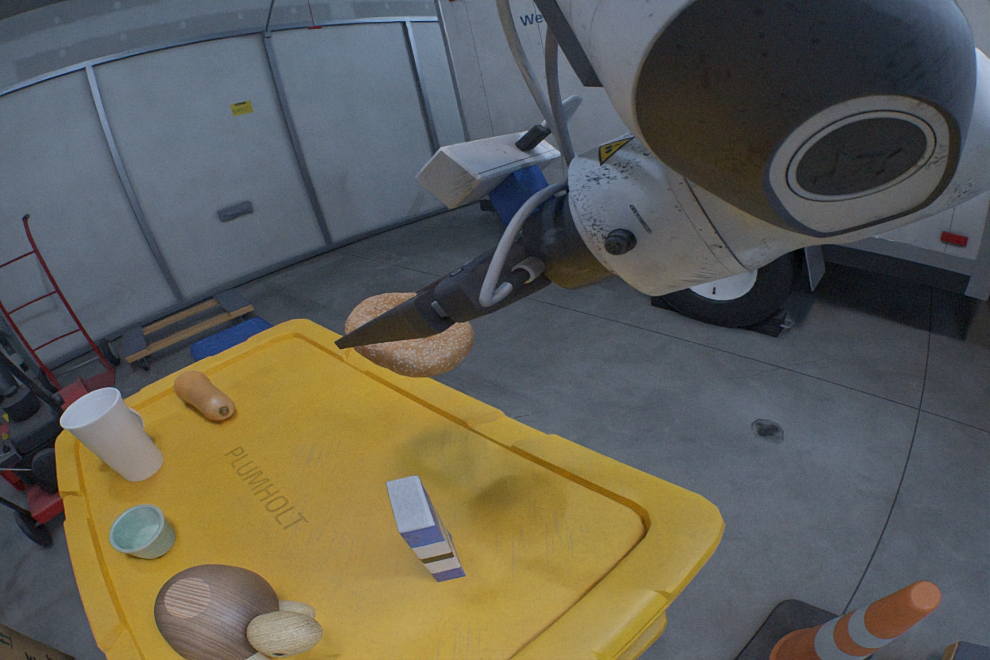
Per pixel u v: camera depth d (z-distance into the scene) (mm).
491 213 3659
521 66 178
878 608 398
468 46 2007
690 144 85
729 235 155
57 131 1911
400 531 280
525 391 1596
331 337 739
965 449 916
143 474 478
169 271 2757
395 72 3297
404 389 583
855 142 69
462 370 1769
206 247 2912
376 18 2923
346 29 2857
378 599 324
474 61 2049
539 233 213
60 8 1488
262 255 3221
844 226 109
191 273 2902
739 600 766
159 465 501
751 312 1632
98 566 338
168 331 2595
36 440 1031
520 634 282
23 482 1218
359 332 282
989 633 418
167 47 2103
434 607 314
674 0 59
